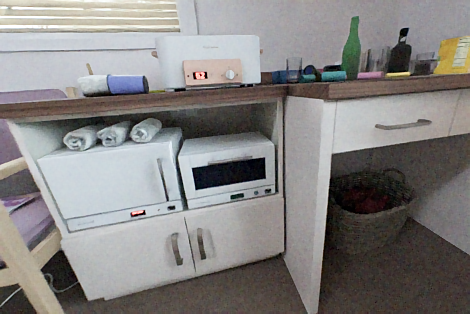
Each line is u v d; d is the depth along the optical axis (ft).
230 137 2.718
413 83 1.544
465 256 2.950
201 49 1.920
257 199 2.534
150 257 2.348
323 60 3.647
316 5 3.315
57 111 1.619
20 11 2.539
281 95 2.036
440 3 3.075
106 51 2.829
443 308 2.317
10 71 2.648
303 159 1.935
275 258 3.113
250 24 3.166
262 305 2.465
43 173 1.831
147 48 2.907
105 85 1.886
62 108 1.621
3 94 2.467
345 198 3.239
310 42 3.485
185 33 2.970
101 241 2.136
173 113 3.188
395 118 1.702
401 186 3.290
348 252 3.056
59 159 1.825
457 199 3.027
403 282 2.635
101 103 1.676
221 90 1.878
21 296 2.761
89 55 2.797
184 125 3.397
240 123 3.626
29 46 2.586
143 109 1.885
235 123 3.603
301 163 1.992
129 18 3.061
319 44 3.535
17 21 2.556
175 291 2.700
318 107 1.551
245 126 3.667
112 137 2.008
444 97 1.761
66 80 2.824
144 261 2.346
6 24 2.526
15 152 2.566
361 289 2.580
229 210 2.407
